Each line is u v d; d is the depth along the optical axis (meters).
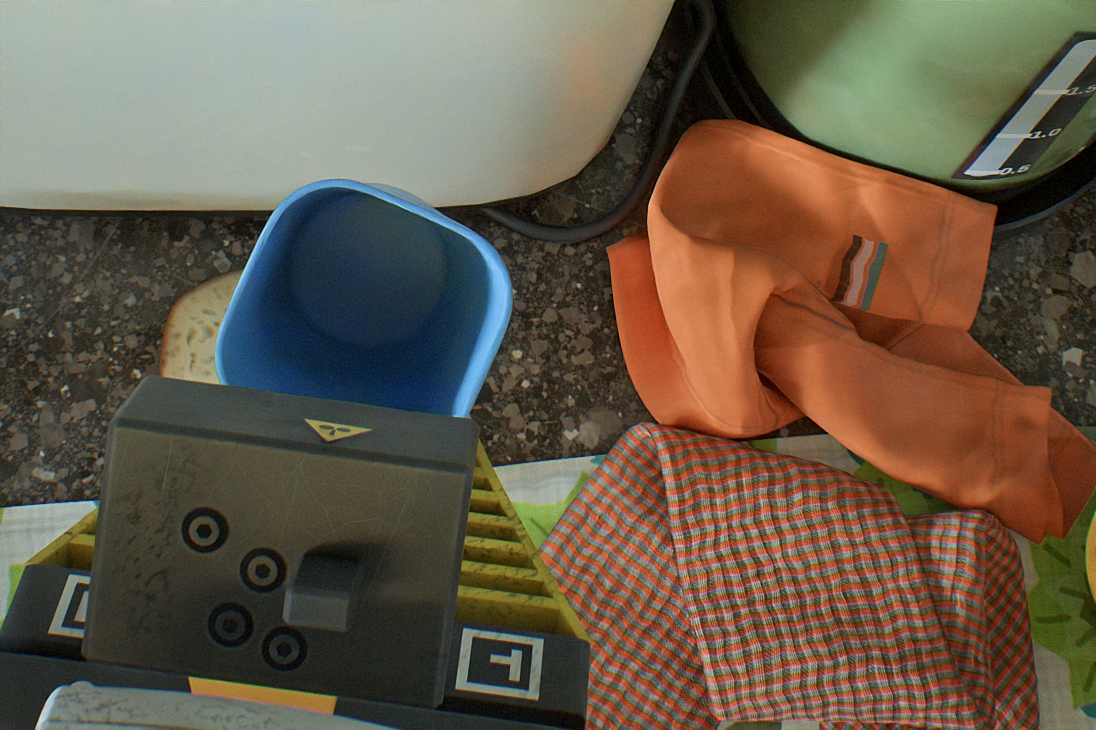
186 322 0.701
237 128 0.634
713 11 0.745
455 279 0.602
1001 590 0.719
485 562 0.502
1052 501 0.723
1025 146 0.700
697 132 0.744
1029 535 0.725
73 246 0.718
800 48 0.706
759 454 0.716
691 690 0.693
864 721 0.690
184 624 0.384
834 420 0.715
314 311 0.612
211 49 0.576
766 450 0.729
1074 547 0.734
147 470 0.382
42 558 0.478
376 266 0.613
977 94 0.668
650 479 0.713
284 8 0.562
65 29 0.561
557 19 0.581
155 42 0.570
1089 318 0.766
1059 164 0.739
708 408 0.714
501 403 0.722
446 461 0.382
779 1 0.706
